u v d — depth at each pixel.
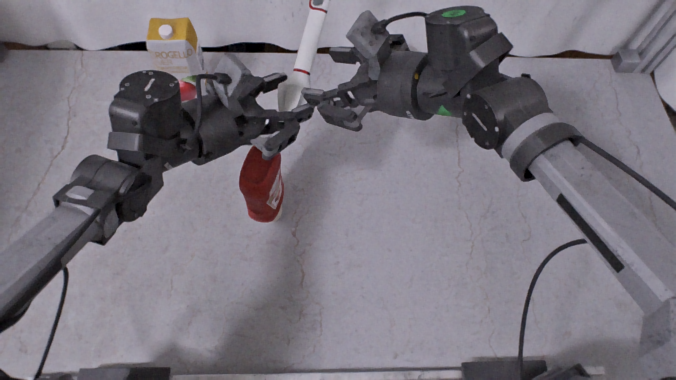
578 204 0.380
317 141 0.931
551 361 0.756
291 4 0.934
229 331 0.755
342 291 0.794
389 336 0.763
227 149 0.571
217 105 0.556
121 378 0.682
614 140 0.966
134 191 0.464
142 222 0.834
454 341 0.764
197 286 0.786
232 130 0.561
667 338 0.316
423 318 0.779
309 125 0.948
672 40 0.969
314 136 0.936
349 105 0.599
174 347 0.739
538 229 0.864
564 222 0.873
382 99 0.545
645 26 1.028
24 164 0.877
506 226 0.864
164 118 0.488
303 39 0.657
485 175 0.913
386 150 0.929
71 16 0.935
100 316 0.756
